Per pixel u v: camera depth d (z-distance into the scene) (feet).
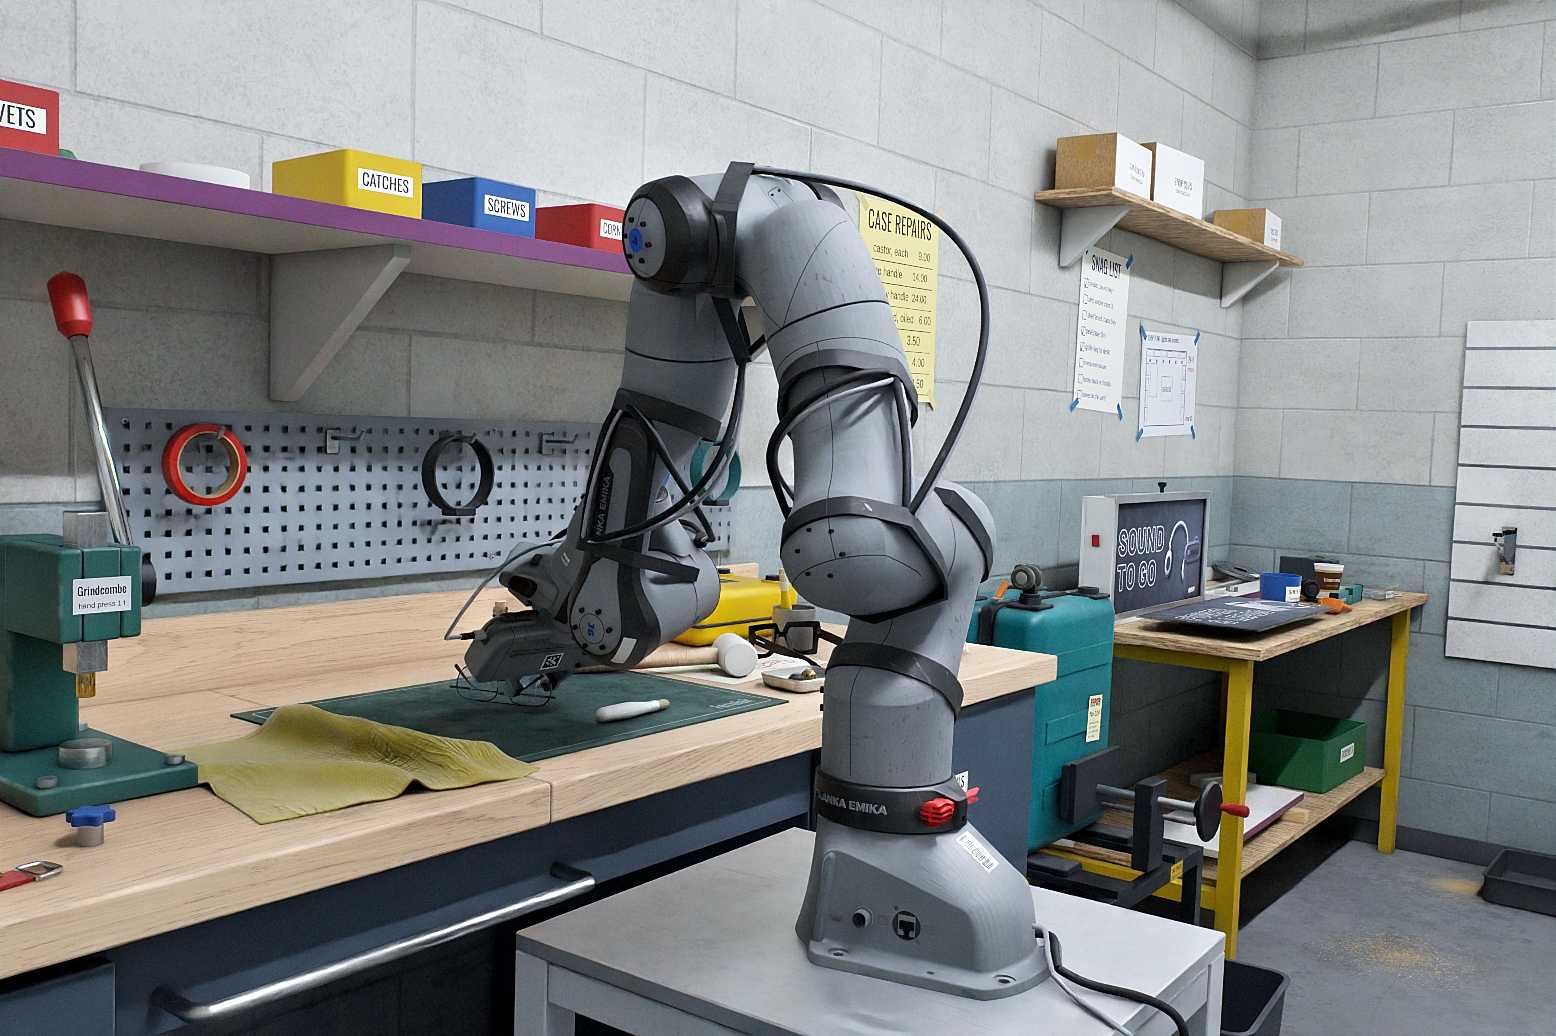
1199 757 13.863
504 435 6.498
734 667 5.971
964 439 10.074
